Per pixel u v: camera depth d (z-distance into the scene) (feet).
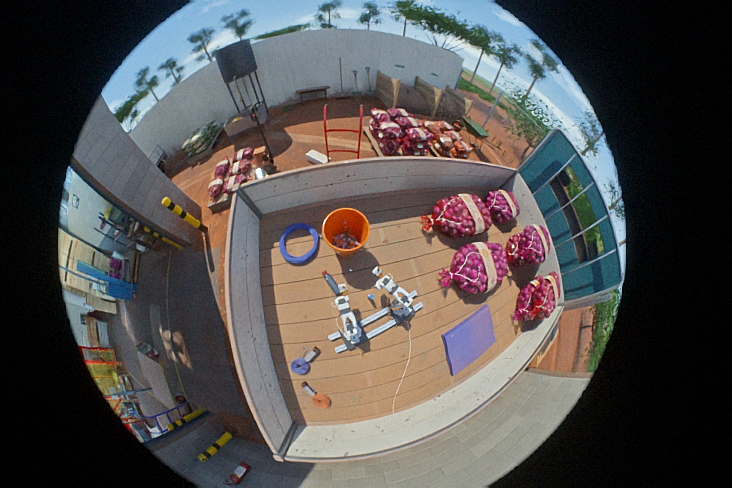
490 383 1.617
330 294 3.314
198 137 7.879
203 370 4.191
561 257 1.929
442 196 4.223
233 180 6.715
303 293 3.322
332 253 3.637
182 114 7.266
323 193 3.829
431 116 11.014
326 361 2.785
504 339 2.547
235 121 7.898
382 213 3.993
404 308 2.849
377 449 1.138
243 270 2.762
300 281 3.418
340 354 2.845
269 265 3.545
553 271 2.116
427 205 4.092
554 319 1.477
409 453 2.007
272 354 2.805
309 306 3.223
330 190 3.774
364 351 2.859
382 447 1.168
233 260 2.480
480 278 2.701
